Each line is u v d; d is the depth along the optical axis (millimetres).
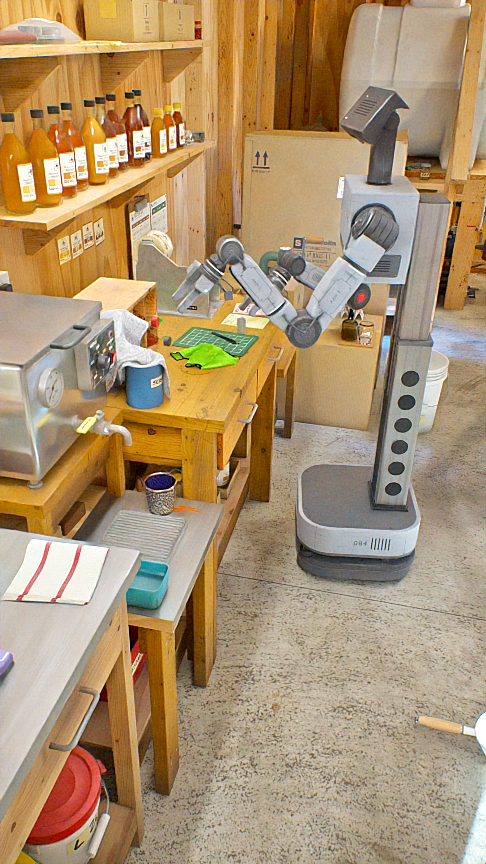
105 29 2069
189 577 1654
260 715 2081
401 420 2369
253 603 2484
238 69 4332
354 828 1797
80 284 2317
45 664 1095
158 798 1855
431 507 3009
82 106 2179
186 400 1882
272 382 2730
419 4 4642
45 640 1137
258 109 5009
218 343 2224
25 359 1358
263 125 5161
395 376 2290
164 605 1573
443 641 2347
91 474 1758
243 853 1739
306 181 3566
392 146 2009
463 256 4997
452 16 4549
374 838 1777
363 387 3462
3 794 912
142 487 2838
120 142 2194
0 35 1498
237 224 4721
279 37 5394
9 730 993
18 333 1472
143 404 1828
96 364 1595
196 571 1688
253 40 4355
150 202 2854
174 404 1861
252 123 4584
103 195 1958
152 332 2161
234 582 2576
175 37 2431
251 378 2073
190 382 1980
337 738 2019
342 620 2420
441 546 2781
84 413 1653
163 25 2330
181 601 1585
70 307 1615
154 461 1948
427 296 2165
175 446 1916
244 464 3002
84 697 1229
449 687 2184
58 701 1044
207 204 4038
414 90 4604
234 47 3851
